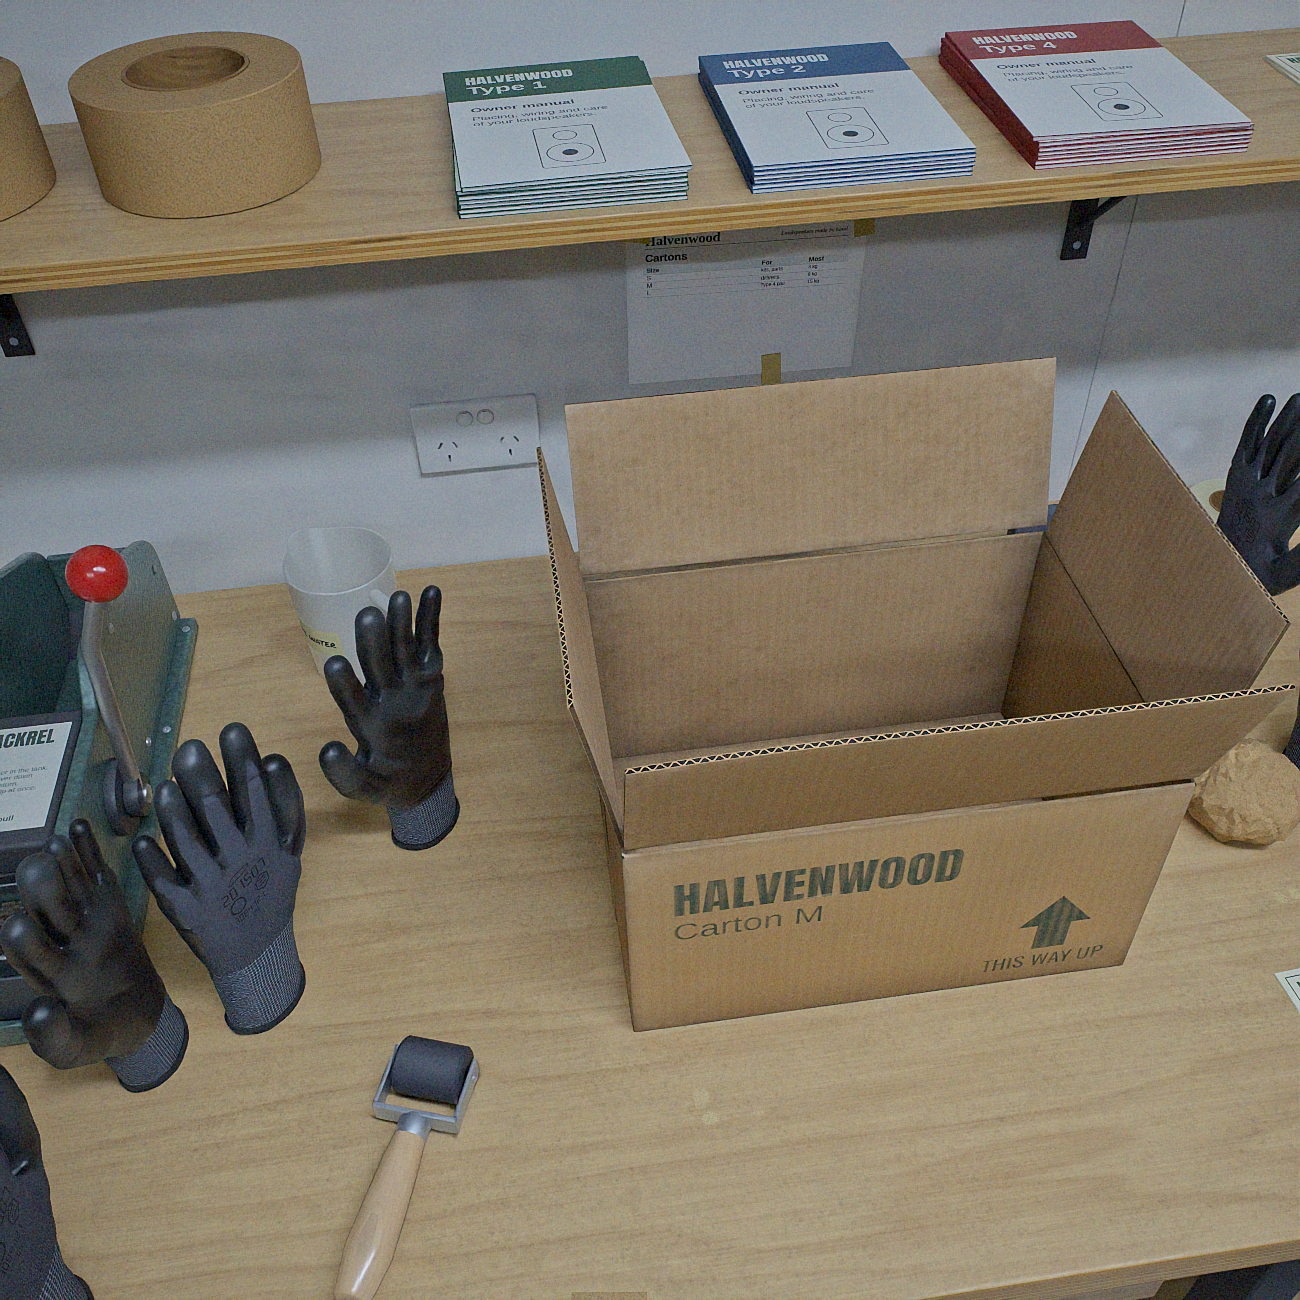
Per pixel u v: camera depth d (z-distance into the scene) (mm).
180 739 1114
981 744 673
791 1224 795
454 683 1156
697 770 649
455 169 822
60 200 848
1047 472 948
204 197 812
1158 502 825
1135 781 768
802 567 960
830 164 819
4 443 1127
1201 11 1013
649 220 814
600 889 985
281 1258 788
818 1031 891
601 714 811
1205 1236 782
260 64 830
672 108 937
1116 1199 800
